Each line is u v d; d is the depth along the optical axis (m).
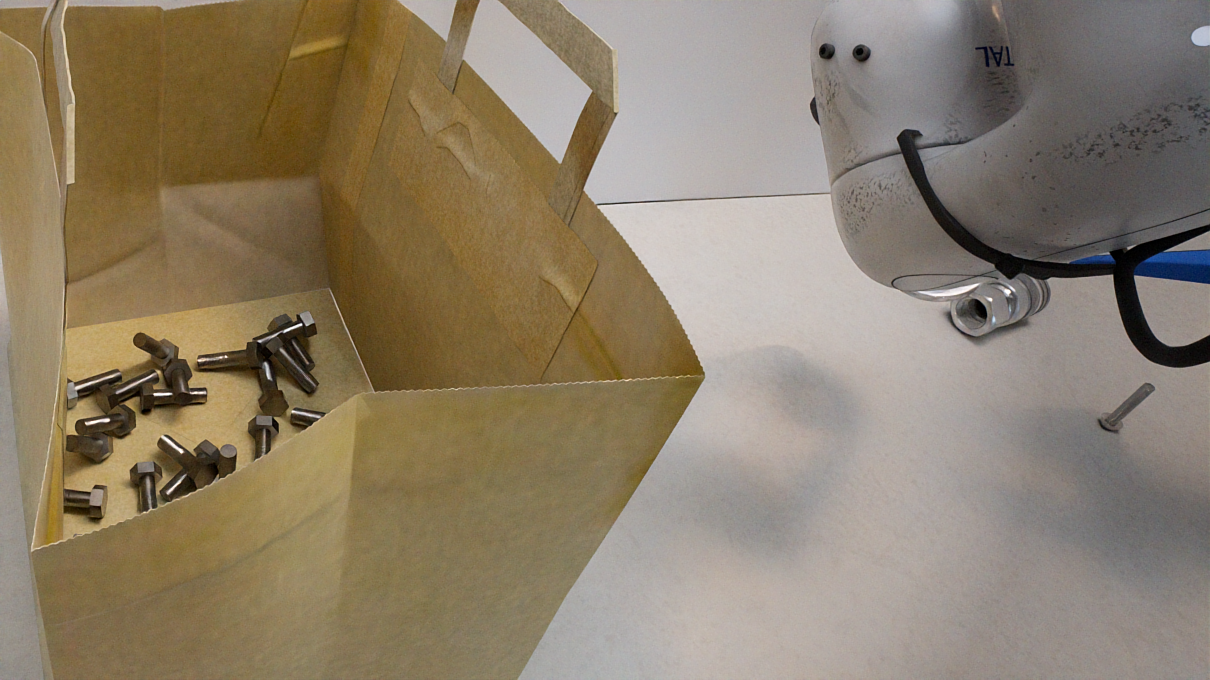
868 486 0.561
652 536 0.534
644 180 0.764
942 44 0.288
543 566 0.358
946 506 0.548
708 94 0.709
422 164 0.493
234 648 0.324
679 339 0.310
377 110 0.534
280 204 0.621
